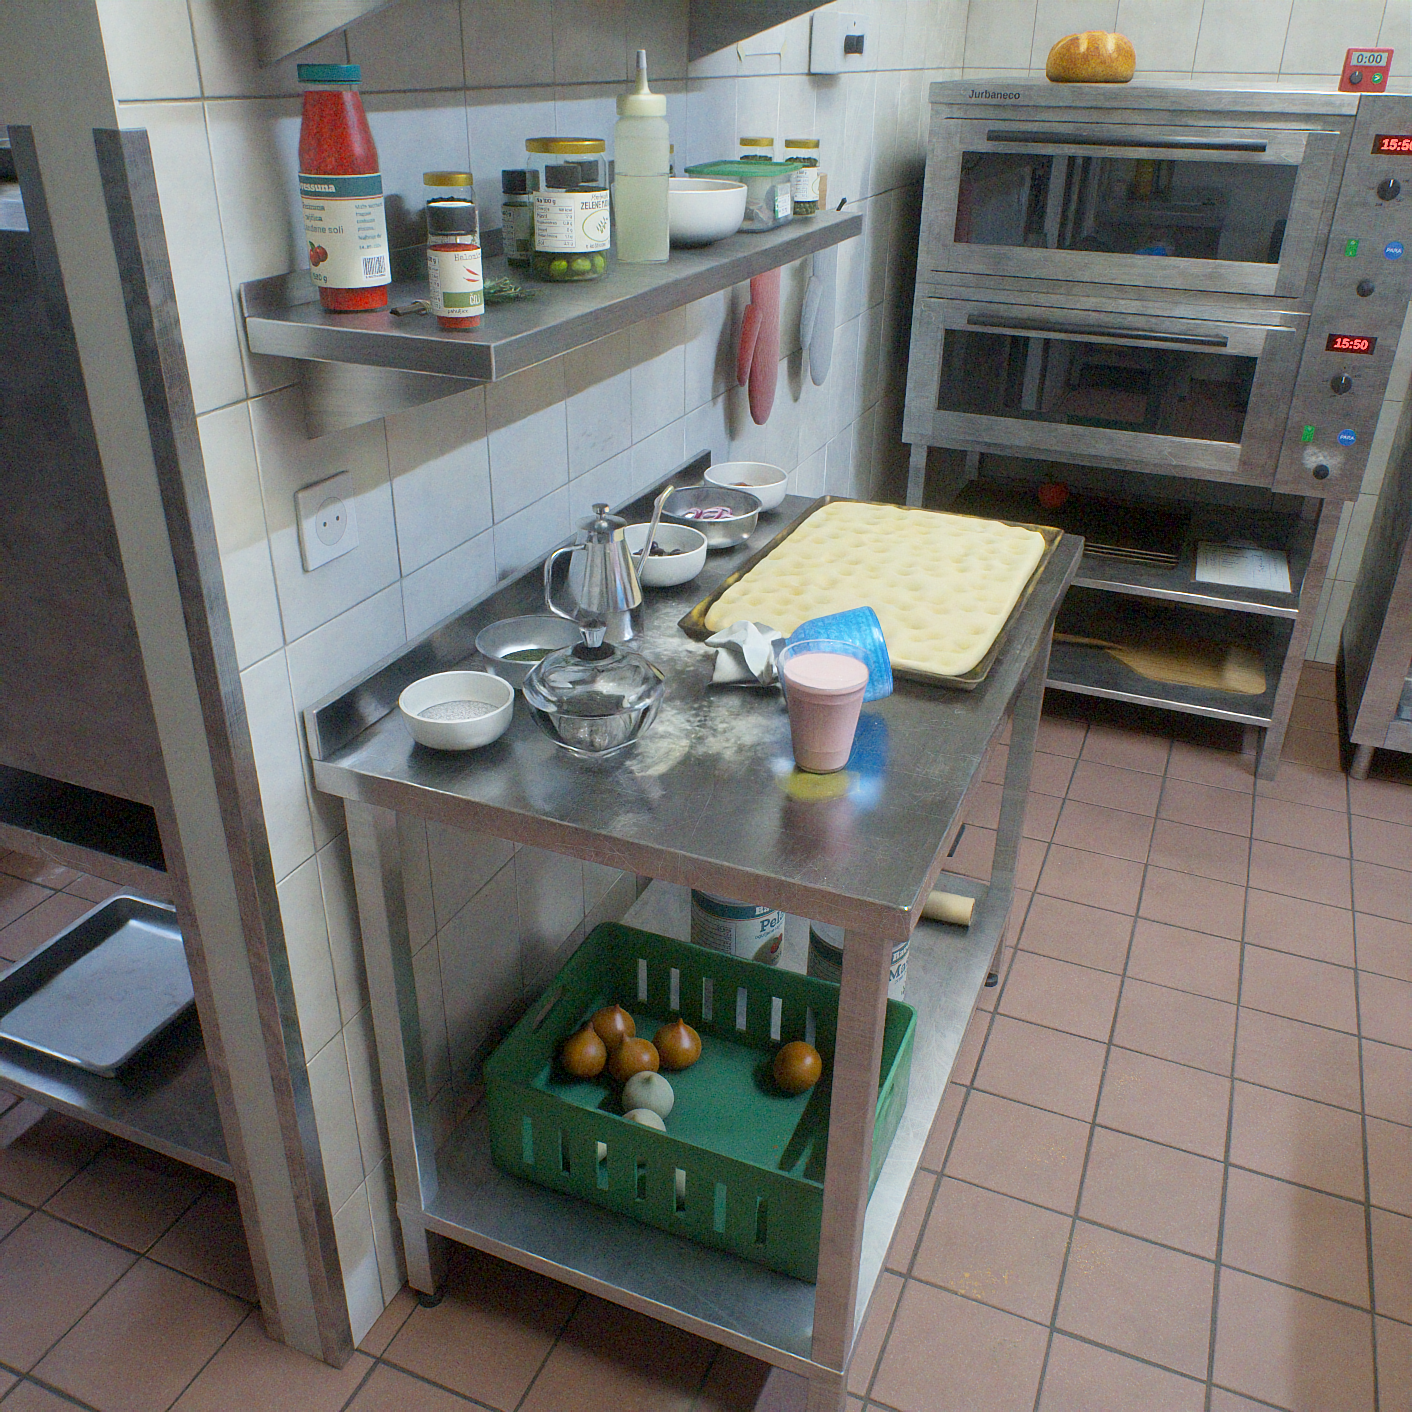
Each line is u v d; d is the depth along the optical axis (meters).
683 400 2.121
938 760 1.382
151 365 1.090
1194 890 2.684
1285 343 2.630
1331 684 3.569
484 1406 1.651
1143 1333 1.757
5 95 1.032
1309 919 2.600
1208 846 2.834
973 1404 1.660
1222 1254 1.874
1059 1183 1.986
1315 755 3.207
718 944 2.082
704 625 1.692
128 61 0.998
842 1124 1.313
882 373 3.252
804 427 2.746
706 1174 1.577
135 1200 1.935
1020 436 2.922
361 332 1.114
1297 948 2.515
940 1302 1.794
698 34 1.864
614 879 2.243
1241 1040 2.279
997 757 3.179
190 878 1.373
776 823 1.266
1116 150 2.603
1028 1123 2.097
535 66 1.525
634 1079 1.805
